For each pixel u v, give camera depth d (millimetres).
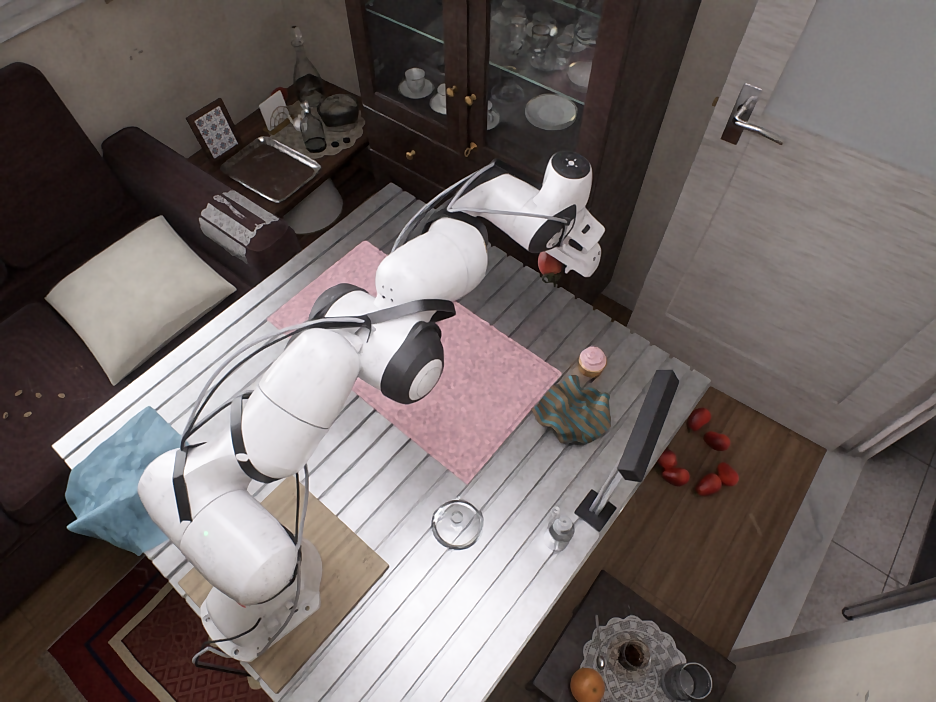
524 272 1460
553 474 1186
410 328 799
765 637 1684
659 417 794
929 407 1659
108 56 1916
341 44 2282
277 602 964
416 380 788
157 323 1620
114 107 2020
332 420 772
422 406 1263
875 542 1822
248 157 2053
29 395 1613
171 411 1263
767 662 1386
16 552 1564
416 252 809
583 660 1264
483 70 1403
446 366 1315
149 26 1970
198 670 1642
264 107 2062
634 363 1335
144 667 1645
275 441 730
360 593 1053
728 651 1666
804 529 1846
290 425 730
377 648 1021
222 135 2015
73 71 1855
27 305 1814
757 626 1699
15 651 1671
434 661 1020
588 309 1400
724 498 1900
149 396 1283
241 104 2432
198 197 1800
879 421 1809
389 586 1075
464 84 1464
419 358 783
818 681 1114
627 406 1265
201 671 1640
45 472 1519
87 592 1756
